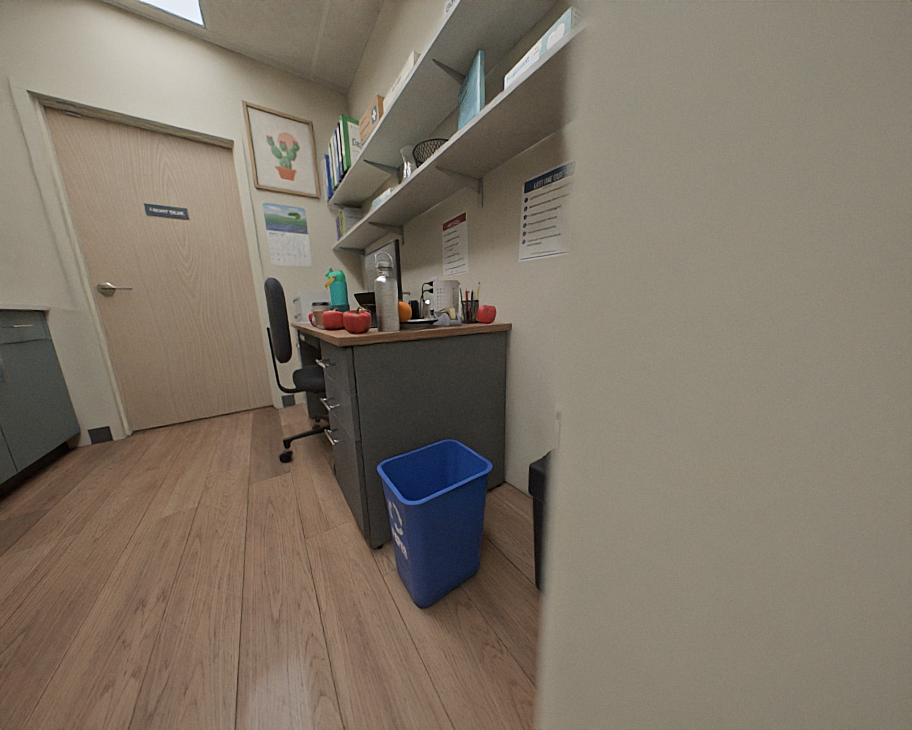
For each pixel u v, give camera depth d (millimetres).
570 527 140
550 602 158
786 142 70
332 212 2376
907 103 57
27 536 1049
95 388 1774
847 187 64
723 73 77
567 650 152
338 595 795
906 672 66
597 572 131
